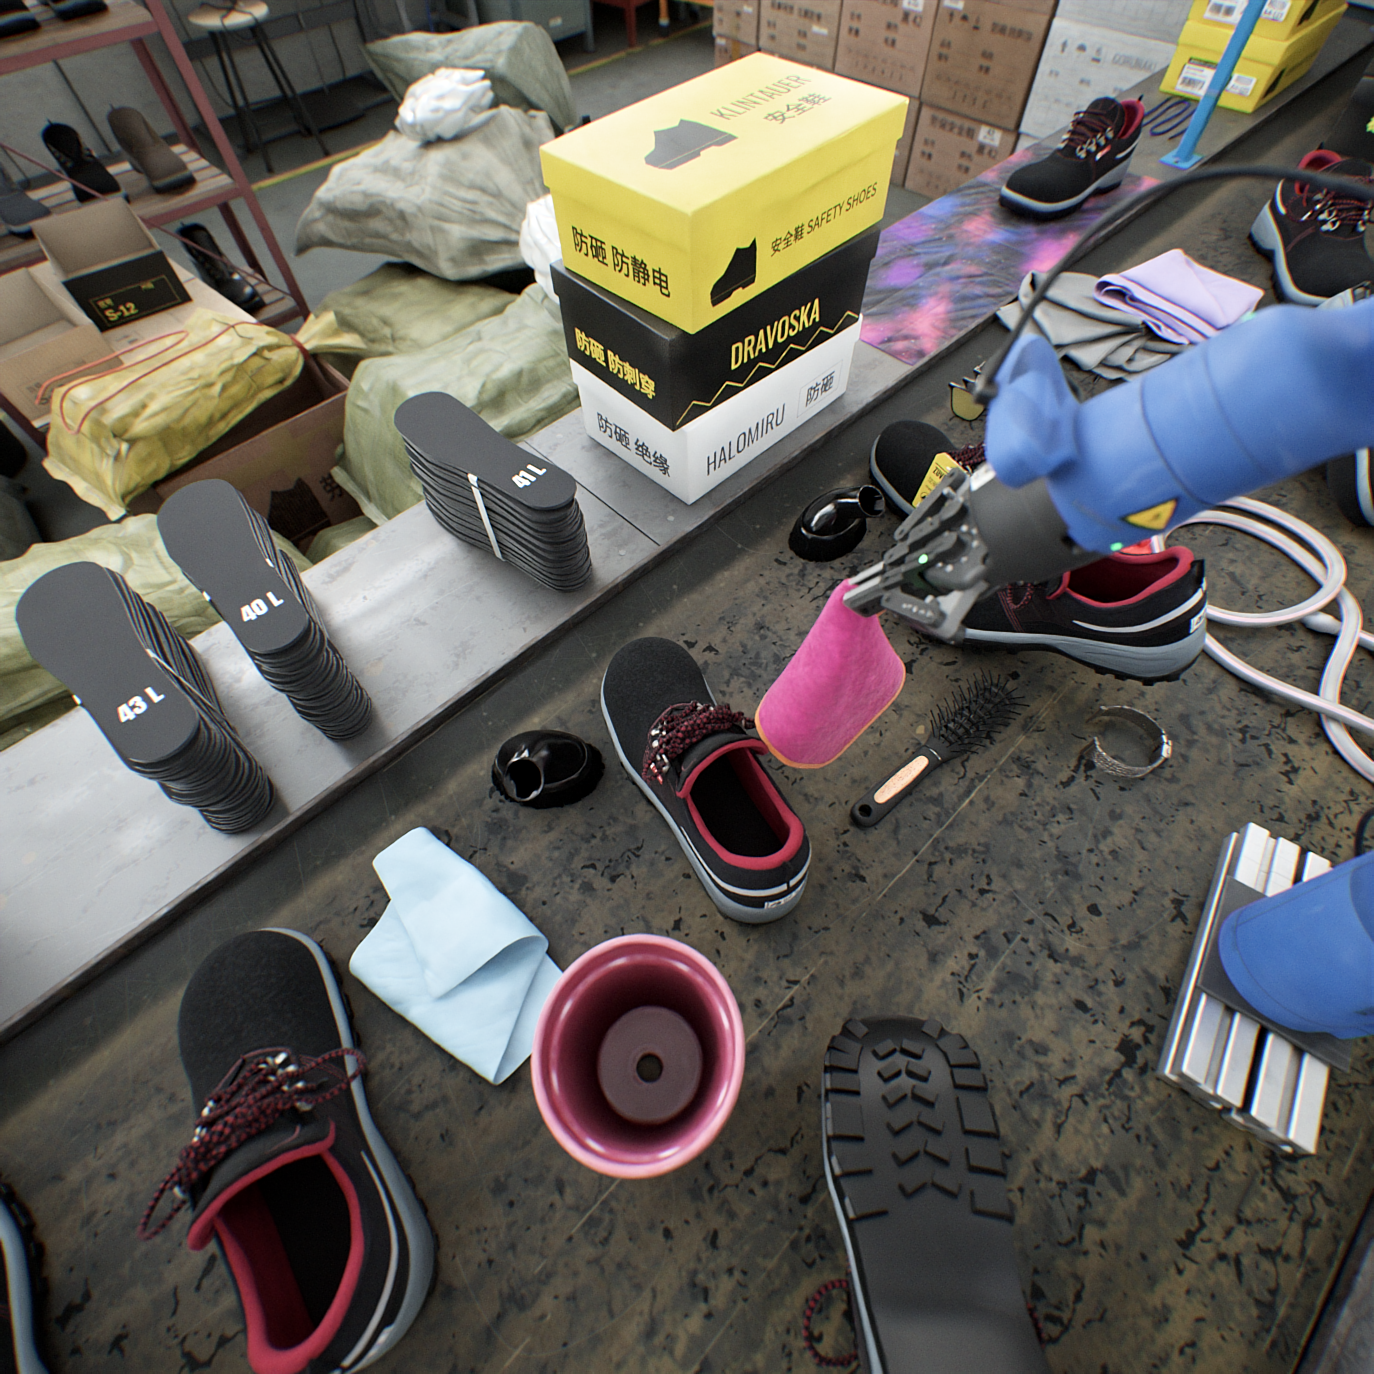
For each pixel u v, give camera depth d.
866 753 0.728
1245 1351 0.480
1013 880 0.654
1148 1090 0.562
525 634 0.820
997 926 0.633
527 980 0.604
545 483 0.760
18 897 0.668
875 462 0.913
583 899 0.655
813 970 0.617
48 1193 0.543
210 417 1.398
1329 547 0.827
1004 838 0.676
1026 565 0.386
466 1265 0.513
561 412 1.354
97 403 1.286
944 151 2.768
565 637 0.817
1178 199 1.346
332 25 3.655
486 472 0.772
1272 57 1.468
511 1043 0.586
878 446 0.904
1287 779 0.701
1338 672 0.739
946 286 1.197
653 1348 0.487
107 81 3.228
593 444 0.997
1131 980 0.605
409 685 0.787
